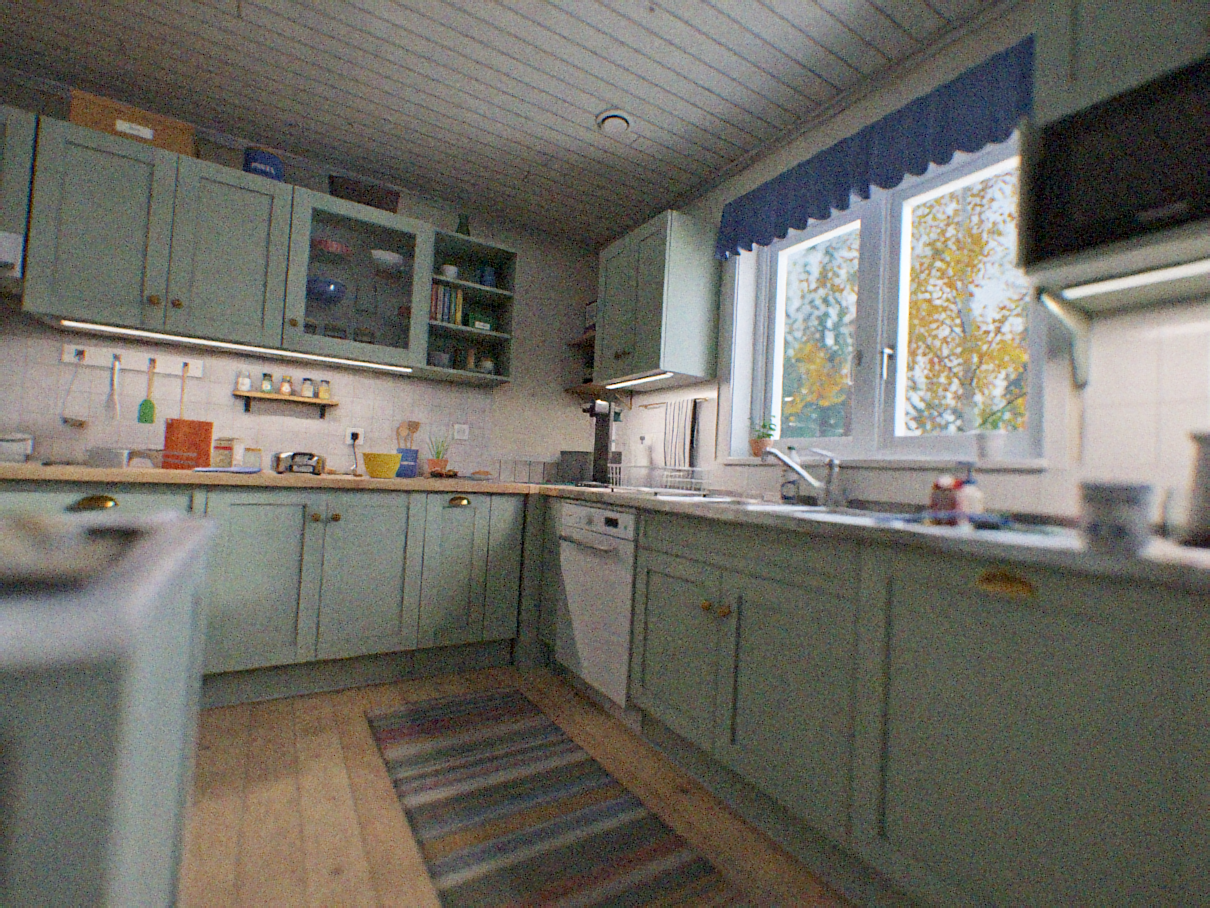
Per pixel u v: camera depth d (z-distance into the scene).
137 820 0.563
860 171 1.900
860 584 1.258
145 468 2.153
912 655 1.155
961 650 1.075
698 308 2.515
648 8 1.720
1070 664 0.929
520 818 1.520
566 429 3.476
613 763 1.846
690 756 1.801
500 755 1.846
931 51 1.778
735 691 1.575
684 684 1.764
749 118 2.216
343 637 2.282
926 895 1.093
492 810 1.548
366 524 2.330
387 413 2.905
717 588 1.654
